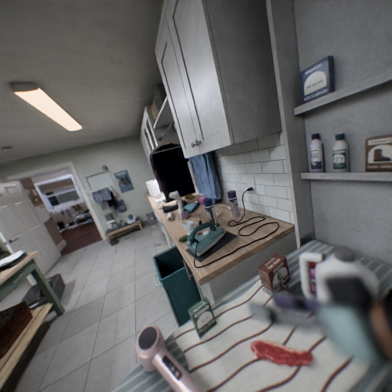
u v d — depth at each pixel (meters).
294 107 0.635
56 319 1.926
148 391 0.398
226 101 0.640
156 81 1.851
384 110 0.463
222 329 0.486
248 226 1.018
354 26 0.461
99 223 4.012
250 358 0.403
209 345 0.455
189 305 1.187
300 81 0.629
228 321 0.503
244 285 0.614
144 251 2.939
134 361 1.261
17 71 1.165
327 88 0.531
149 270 2.344
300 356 0.375
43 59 1.129
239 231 0.991
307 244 0.729
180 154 1.978
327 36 0.519
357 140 0.538
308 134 0.670
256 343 0.422
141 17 1.031
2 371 1.265
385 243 0.563
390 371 0.325
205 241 0.871
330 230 0.723
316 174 0.640
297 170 0.689
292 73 0.608
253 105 0.688
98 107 2.069
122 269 2.571
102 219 4.043
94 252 3.537
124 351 1.355
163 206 2.001
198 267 0.772
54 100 1.645
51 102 1.554
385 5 0.404
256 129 0.711
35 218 3.436
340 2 0.469
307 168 0.712
